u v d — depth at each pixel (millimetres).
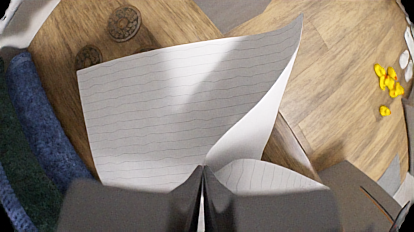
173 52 172
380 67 963
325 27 996
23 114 139
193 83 175
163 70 175
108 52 177
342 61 1020
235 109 178
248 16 901
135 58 174
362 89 1035
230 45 171
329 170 1071
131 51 176
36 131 145
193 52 172
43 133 150
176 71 174
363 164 1107
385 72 1002
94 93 180
